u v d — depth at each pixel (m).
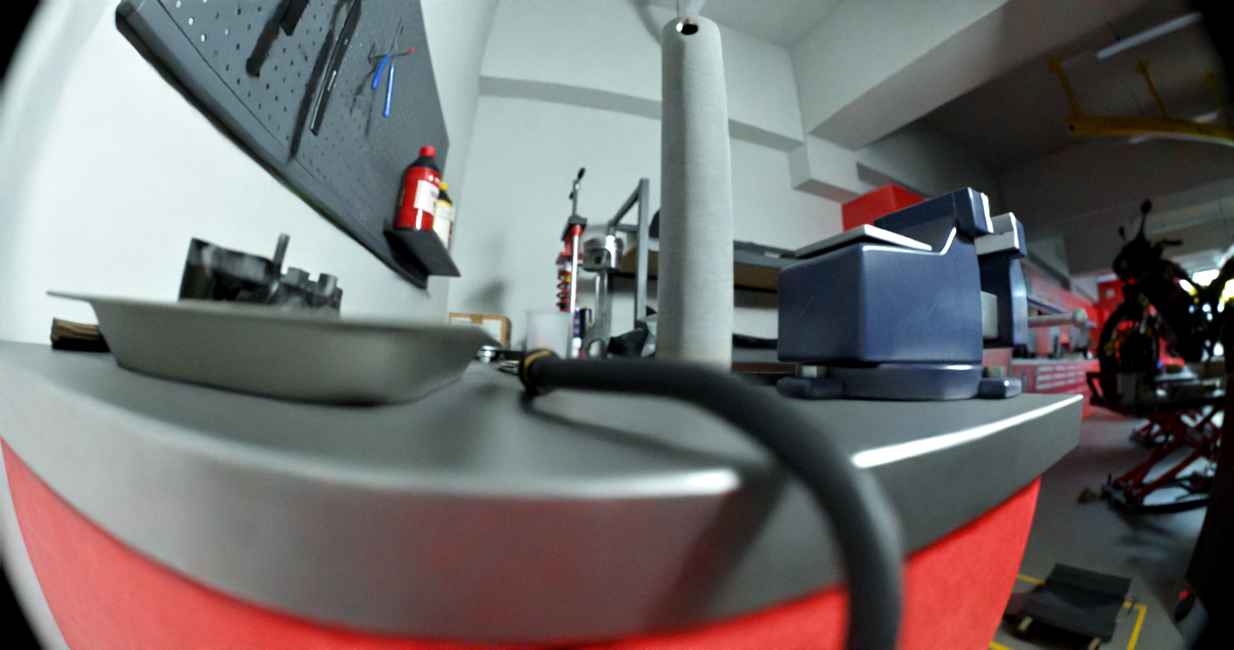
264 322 0.098
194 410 0.069
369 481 0.062
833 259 0.249
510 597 0.066
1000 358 2.377
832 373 0.256
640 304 1.500
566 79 1.900
